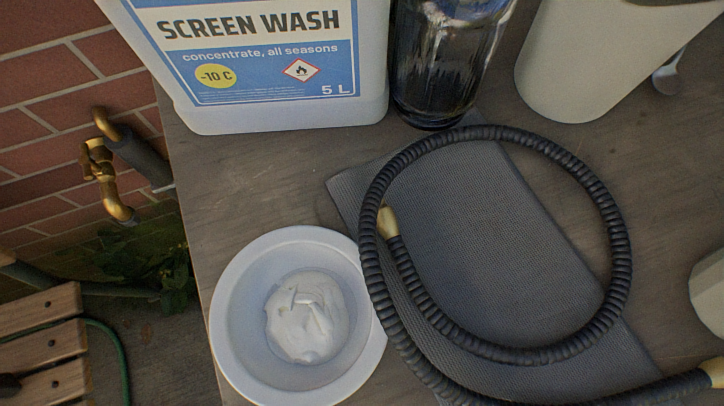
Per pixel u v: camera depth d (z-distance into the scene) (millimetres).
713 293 303
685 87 396
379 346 285
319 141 386
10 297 1087
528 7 432
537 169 371
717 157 371
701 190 361
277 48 286
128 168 745
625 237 334
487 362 317
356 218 356
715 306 303
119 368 1135
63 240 905
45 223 818
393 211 343
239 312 314
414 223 355
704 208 356
